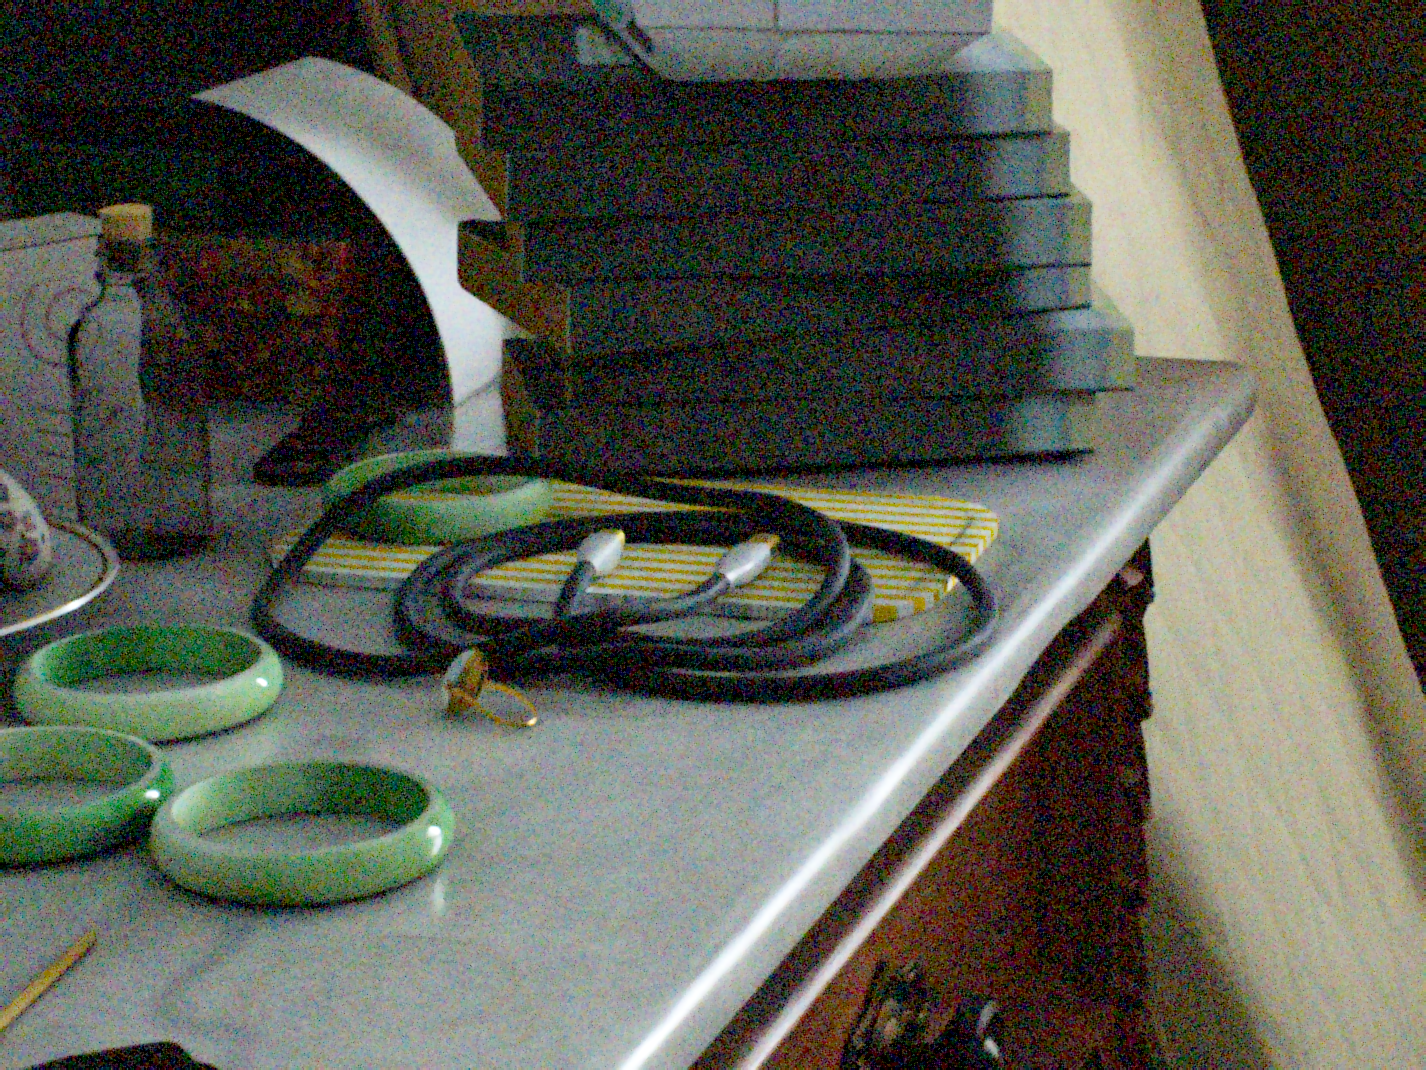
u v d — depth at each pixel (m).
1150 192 1.740
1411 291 2.235
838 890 0.857
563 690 0.953
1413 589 2.284
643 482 1.090
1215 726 1.573
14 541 1.000
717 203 1.127
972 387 1.154
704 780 0.884
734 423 1.148
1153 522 1.145
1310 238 2.249
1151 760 1.468
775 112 1.127
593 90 1.117
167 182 1.254
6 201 1.546
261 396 1.260
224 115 1.253
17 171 1.273
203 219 1.253
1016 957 1.203
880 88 1.130
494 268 1.182
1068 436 1.164
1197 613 1.598
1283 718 1.693
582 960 0.778
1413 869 1.871
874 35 1.096
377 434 1.215
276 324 1.250
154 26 1.656
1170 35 1.855
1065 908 1.234
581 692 0.951
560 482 1.137
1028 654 1.008
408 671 0.958
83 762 0.892
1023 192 1.146
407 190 1.268
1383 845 1.813
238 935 0.795
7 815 0.833
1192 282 1.770
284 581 1.034
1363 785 1.815
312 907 0.810
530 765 0.897
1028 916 1.214
